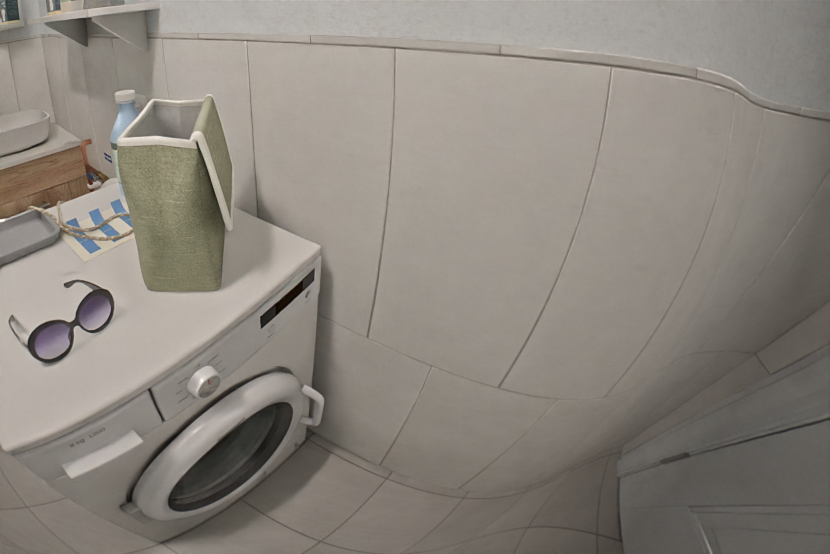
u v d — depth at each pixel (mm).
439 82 468
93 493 300
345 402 715
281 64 670
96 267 592
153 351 415
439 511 373
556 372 335
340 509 522
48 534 295
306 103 646
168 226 483
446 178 481
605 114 307
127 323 464
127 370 381
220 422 429
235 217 740
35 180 1438
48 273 568
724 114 121
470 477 424
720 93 135
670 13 217
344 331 680
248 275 563
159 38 946
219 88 809
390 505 486
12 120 1620
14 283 532
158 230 485
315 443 795
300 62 638
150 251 498
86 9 788
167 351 415
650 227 246
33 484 544
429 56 471
